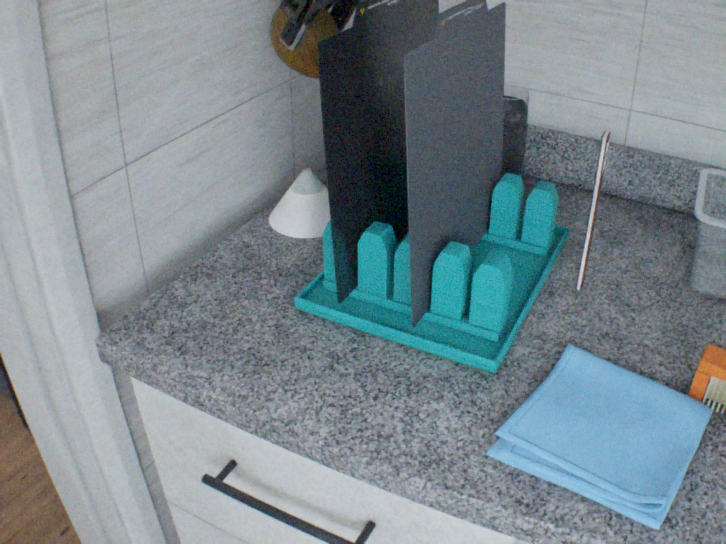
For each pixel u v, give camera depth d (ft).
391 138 2.383
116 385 2.491
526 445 1.758
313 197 2.722
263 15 2.832
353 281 2.308
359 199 2.245
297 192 2.724
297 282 2.436
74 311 2.159
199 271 2.466
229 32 2.656
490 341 2.160
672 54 2.784
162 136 2.451
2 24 1.656
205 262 2.519
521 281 2.456
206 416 2.170
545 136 3.127
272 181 3.217
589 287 2.468
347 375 2.029
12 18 1.676
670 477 1.620
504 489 1.670
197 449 2.299
